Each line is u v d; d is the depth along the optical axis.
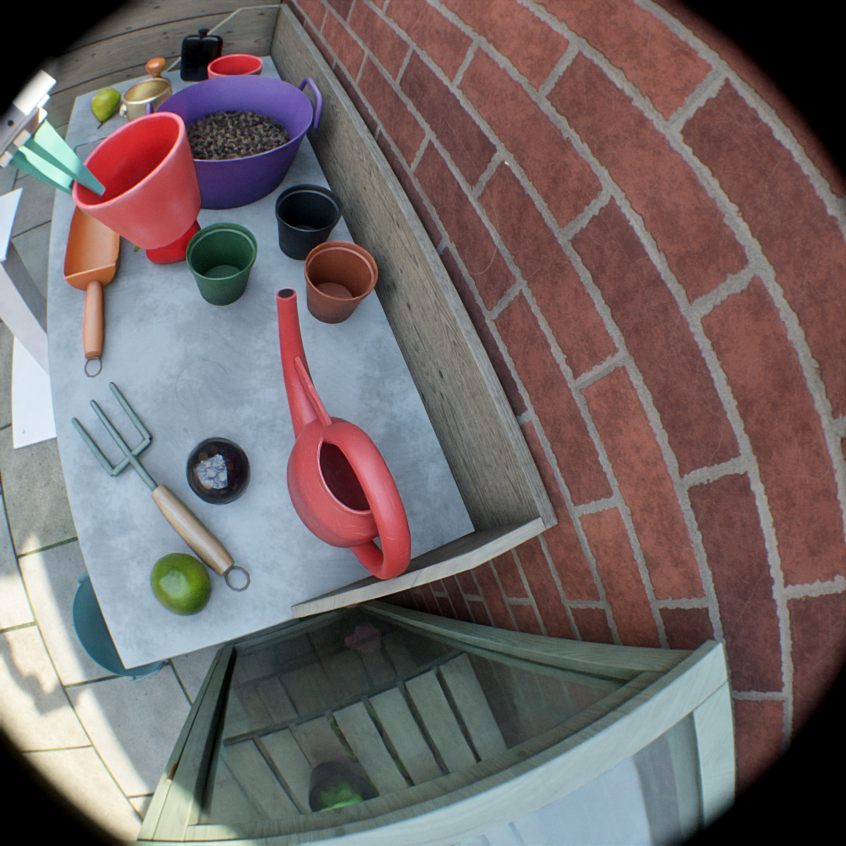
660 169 0.248
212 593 0.482
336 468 0.569
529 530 0.449
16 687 0.869
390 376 0.632
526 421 0.491
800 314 0.190
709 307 0.256
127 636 0.429
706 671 0.239
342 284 0.643
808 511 0.210
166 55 0.717
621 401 0.361
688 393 0.295
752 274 0.215
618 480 0.387
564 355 0.409
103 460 0.472
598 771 0.217
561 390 0.427
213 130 0.602
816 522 0.203
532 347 0.447
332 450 0.574
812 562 0.207
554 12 0.244
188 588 0.414
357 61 0.542
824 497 0.196
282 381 0.585
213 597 0.481
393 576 0.432
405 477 0.597
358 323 0.642
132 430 0.505
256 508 0.529
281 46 0.713
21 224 1.314
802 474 0.212
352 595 0.472
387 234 0.576
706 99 0.184
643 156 0.255
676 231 0.259
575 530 0.462
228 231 0.544
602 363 0.369
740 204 0.203
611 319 0.345
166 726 1.041
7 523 1.050
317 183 0.700
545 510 0.461
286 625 1.276
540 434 0.476
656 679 0.267
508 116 0.354
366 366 0.626
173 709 1.071
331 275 0.628
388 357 0.640
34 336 0.965
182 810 0.251
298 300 0.625
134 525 0.474
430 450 0.618
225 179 0.552
